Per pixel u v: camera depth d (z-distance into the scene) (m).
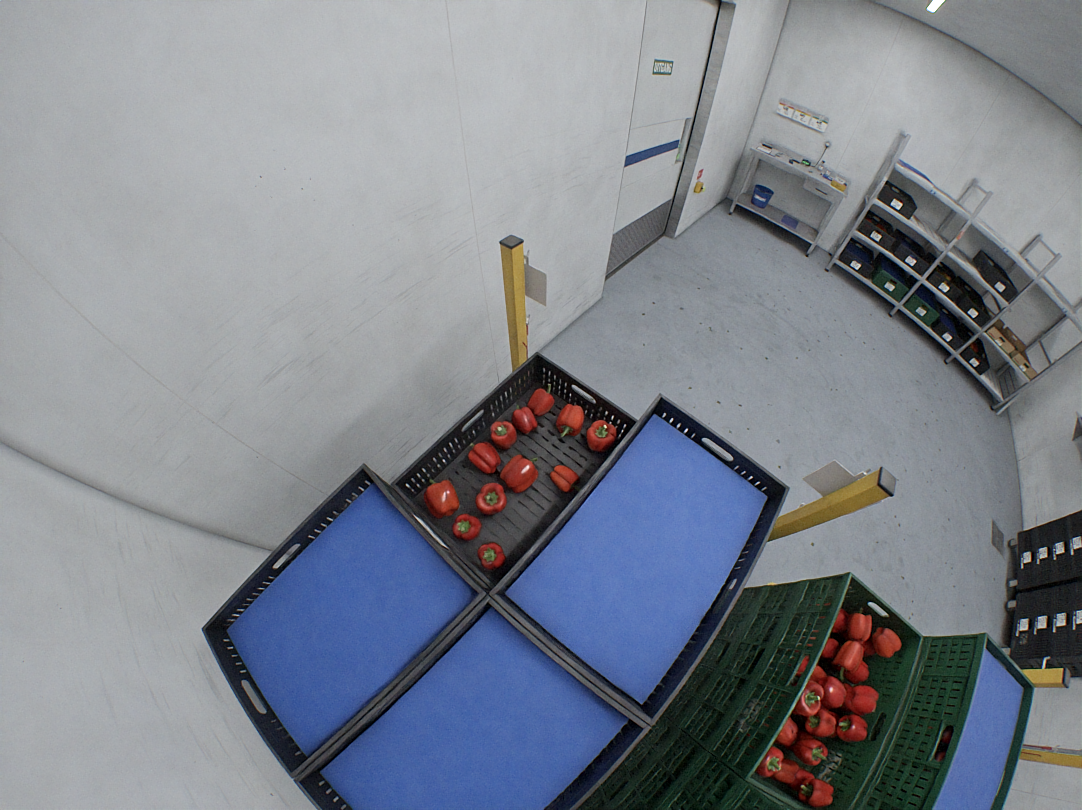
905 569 1.407
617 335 2.342
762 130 2.721
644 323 2.404
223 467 0.884
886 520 1.586
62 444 0.396
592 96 1.089
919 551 1.446
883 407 2.027
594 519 0.709
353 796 0.407
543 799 0.426
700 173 2.510
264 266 0.683
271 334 0.812
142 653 0.371
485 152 0.969
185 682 0.420
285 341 0.863
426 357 1.442
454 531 0.863
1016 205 1.063
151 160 0.326
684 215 2.864
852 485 0.616
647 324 2.400
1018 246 1.241
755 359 2.244
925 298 2.281
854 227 2.382
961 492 1.602
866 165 2.147
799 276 2.832
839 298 2.698
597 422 1.003
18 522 0.236
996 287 1.455
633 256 2.842
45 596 0.229
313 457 1.224
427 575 0.653
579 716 0.513
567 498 0.981
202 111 0.345
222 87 0.341
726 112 2.084
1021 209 1.037
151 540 0.624
